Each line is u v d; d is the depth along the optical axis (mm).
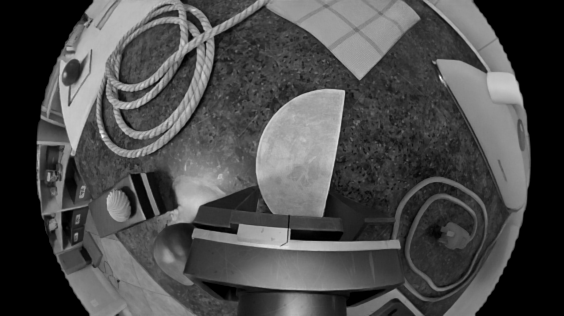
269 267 75
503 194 159
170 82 213
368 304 186
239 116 206
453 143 186
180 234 164
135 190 174
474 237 181
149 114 216
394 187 193
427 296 187
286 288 68
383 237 194
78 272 937
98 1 328
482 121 151
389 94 193
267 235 81
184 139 211
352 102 197
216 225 88
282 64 202
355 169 197
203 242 81
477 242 180
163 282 216
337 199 149
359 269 74
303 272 74
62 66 335
